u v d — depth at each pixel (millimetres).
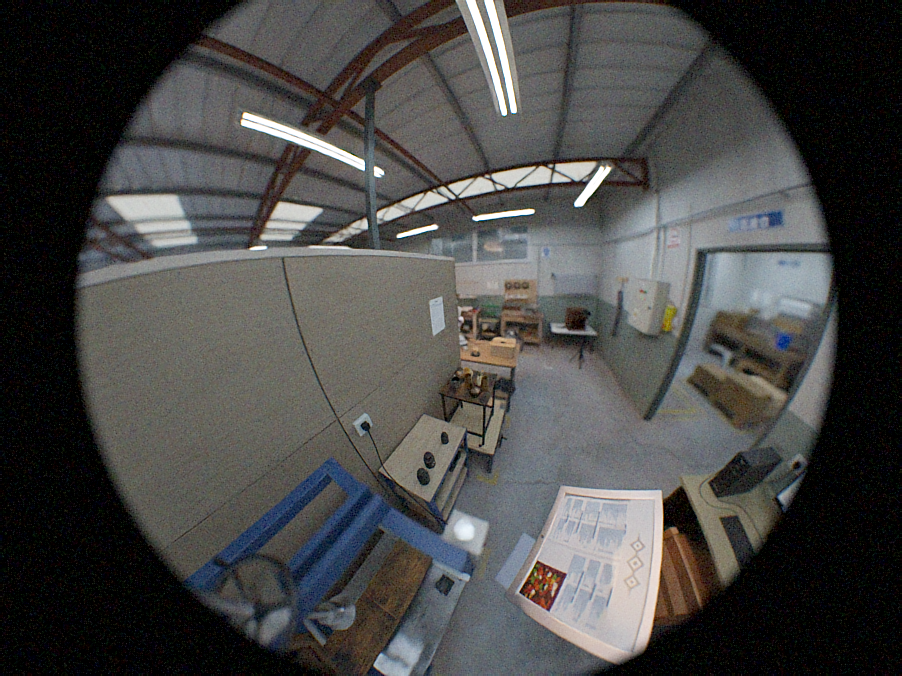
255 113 315
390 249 5352
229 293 264
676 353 1068
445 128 1315
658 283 1242
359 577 340
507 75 431
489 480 1204
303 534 316
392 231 5103
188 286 169
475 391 1159
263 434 320
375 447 697
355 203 2854
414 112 1056
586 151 1456
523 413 1952
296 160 874
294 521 311
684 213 832
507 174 2310
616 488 839
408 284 1002
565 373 2632
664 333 1263
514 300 4159
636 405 1565
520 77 692
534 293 3895
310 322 497
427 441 961
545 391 2288
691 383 1502
